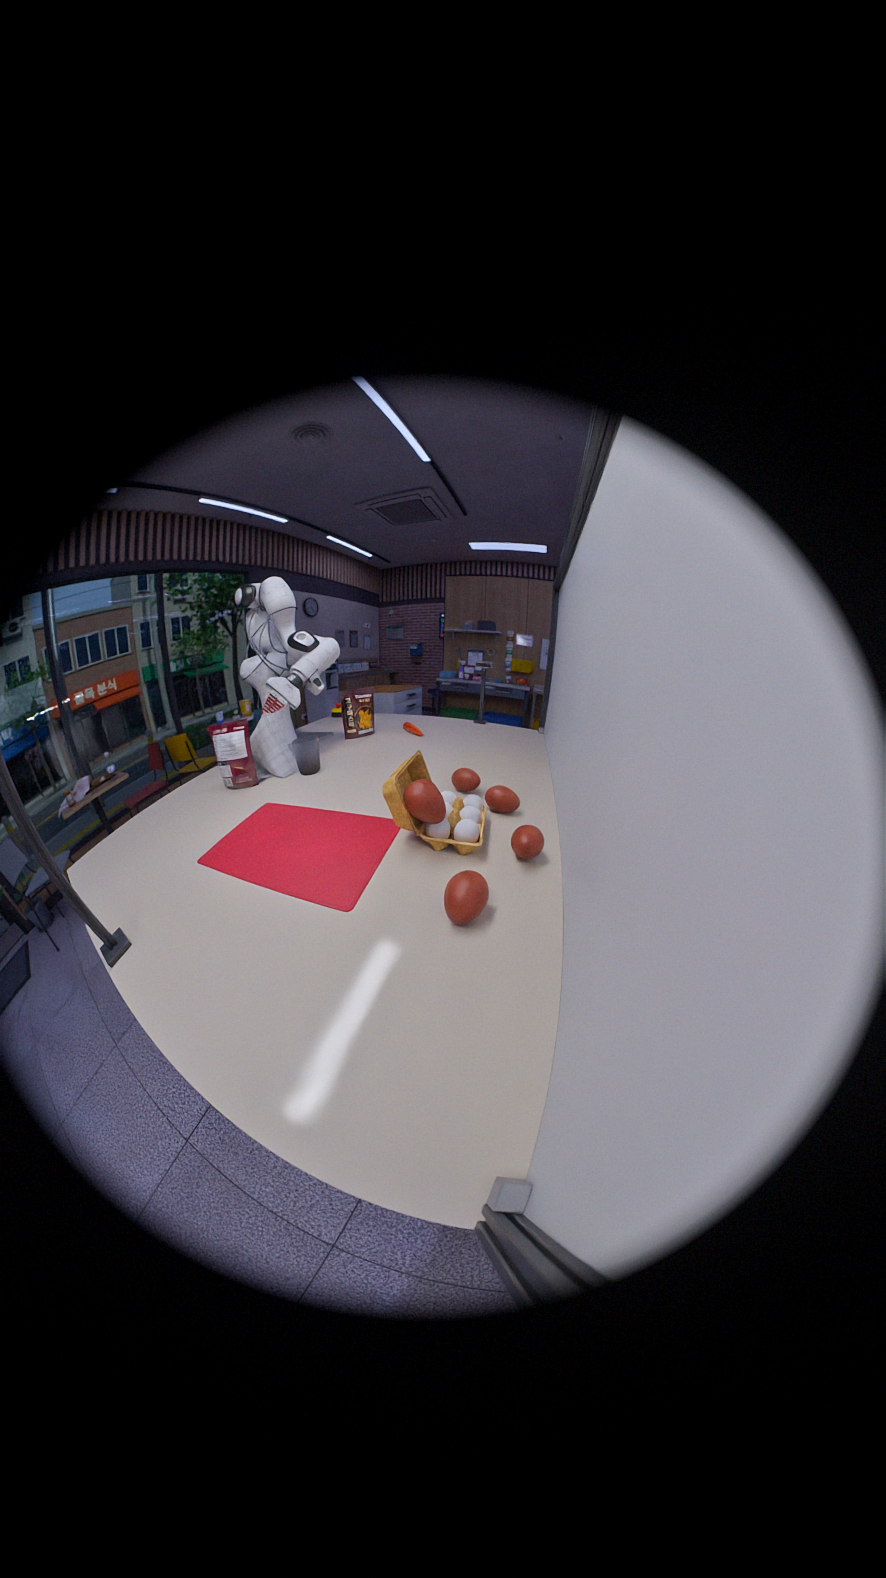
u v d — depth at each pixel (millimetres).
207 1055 192
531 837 436
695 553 58
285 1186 357
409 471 995
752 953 55
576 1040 190
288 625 728
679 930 112
